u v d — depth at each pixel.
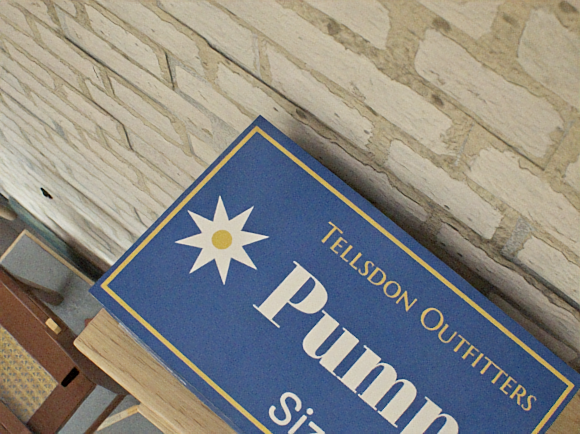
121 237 1.862
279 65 0.715
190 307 0.694
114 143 1.268
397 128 0.670
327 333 0.687
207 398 0.672
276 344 0.684
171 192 1.275
